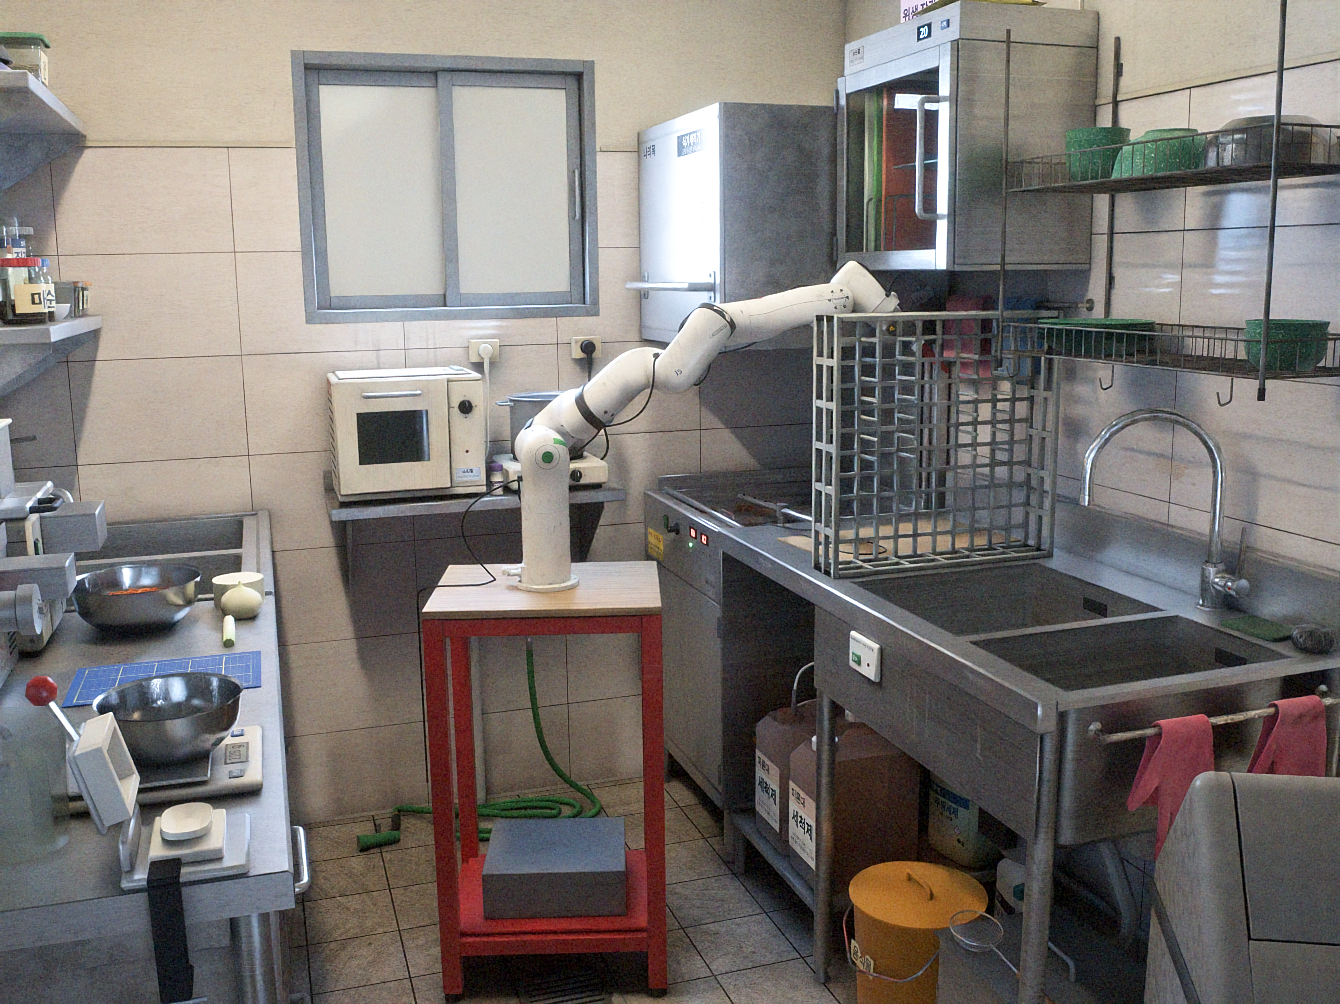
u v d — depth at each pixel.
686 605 3.111
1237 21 2.021
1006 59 2.233
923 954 2.210
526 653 3.240
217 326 2.971
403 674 3.261
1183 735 1.680
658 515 3.269
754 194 2.714
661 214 3.074
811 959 2.573
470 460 2.956
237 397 3.013
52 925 1.149
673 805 3.339
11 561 1.770
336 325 3.060
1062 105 2.358
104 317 2.887
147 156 2.859
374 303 3.154
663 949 2.422
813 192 2.757
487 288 3.213
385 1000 2.441
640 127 3.221
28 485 2.054
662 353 2.359
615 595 2.379
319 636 3.174
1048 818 1.707
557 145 3.209
